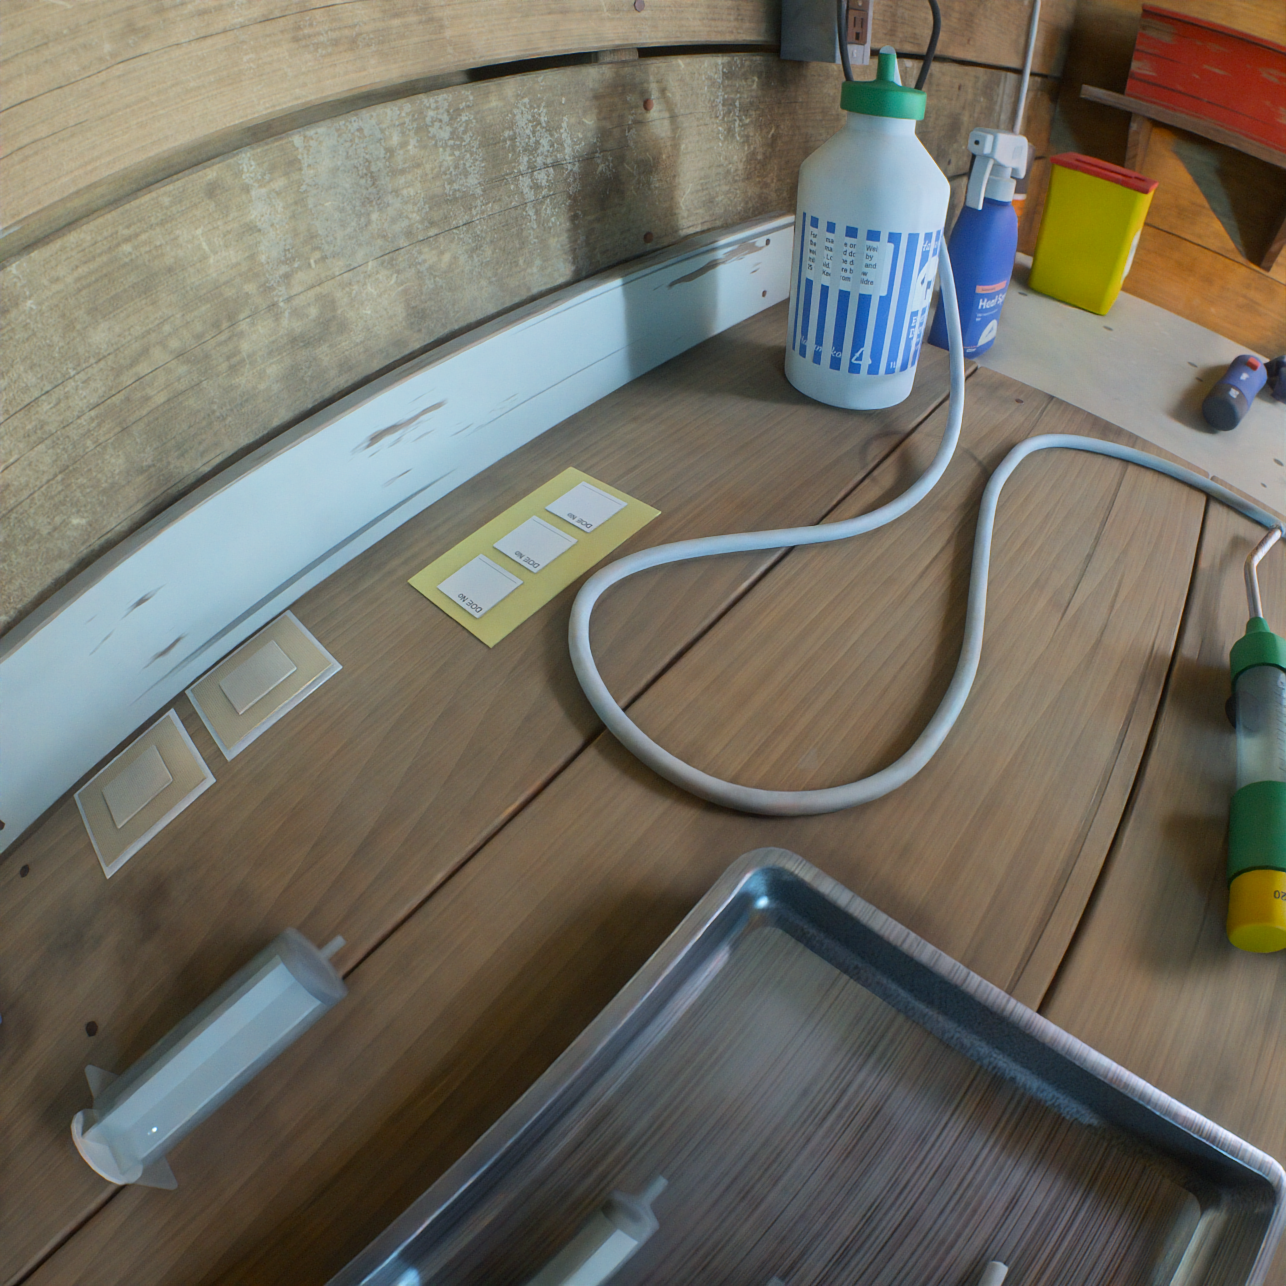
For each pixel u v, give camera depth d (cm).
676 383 44.7
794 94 43.7
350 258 27.5
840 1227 15.3
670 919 22.3
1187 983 19.0
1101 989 19.4
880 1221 15.3
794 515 35.3
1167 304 104.7
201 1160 16.0
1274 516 34.6
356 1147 17.1
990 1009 17.1
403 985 20.7
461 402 34.7
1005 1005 17.0
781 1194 16.1
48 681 22.5
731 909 20.5
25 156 13.7
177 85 16.5
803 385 42.4
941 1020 18.9
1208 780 24.2
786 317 51.9
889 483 37.1
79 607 22.6
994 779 25.1
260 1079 18.2
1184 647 28.9
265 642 30.5
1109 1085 15.1
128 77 14.9
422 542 35.0
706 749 26.5
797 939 21.2
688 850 23.9
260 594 30.5
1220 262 91.5
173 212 19.8
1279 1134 14.6
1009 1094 17.3
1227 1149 12.9
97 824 23.9
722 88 38.2
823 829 24.2
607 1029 17.3
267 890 22.7
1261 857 18.9
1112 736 26.0
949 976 17.7
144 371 22.5
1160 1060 17.4
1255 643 25.3
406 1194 16.2
